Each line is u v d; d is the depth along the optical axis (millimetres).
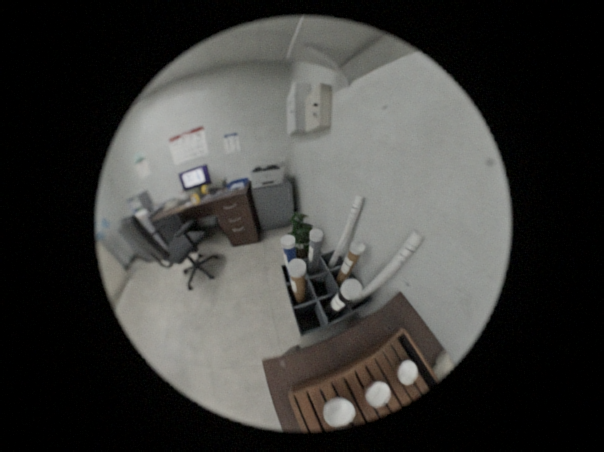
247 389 223
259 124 1125
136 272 613
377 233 449
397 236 348
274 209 1476
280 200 1432
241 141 1178
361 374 106
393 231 364
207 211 1384
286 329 635
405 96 141
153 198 930
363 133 368
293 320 698
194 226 1297
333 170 678
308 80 535
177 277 833
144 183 732
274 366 155
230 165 1306
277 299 845
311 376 135
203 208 1334
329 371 143
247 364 377
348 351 183
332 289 629
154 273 751
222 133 1013
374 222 457
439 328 132
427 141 160
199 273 956
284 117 1165
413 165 231
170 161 851
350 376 108
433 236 211
